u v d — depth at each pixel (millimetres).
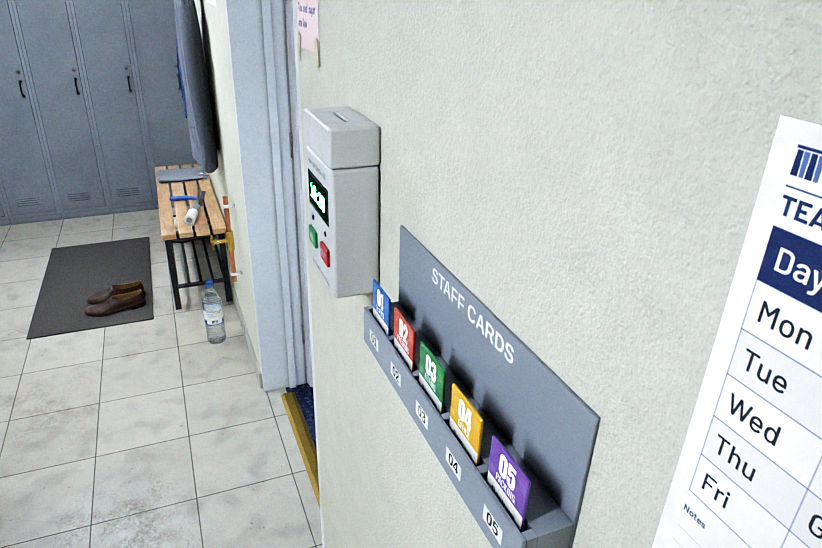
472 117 518
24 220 4142
